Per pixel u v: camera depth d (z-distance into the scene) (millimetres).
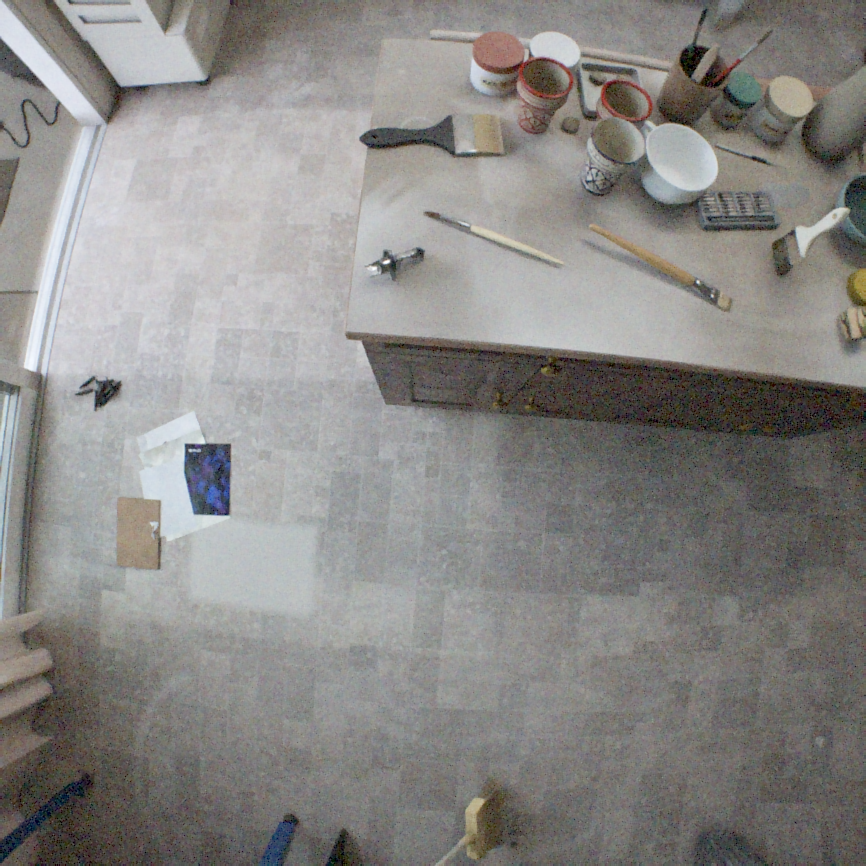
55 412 1634
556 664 1537
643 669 1531
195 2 1496
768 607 1546
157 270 1687
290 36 1800
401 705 1526
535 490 1598
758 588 1554
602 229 765
